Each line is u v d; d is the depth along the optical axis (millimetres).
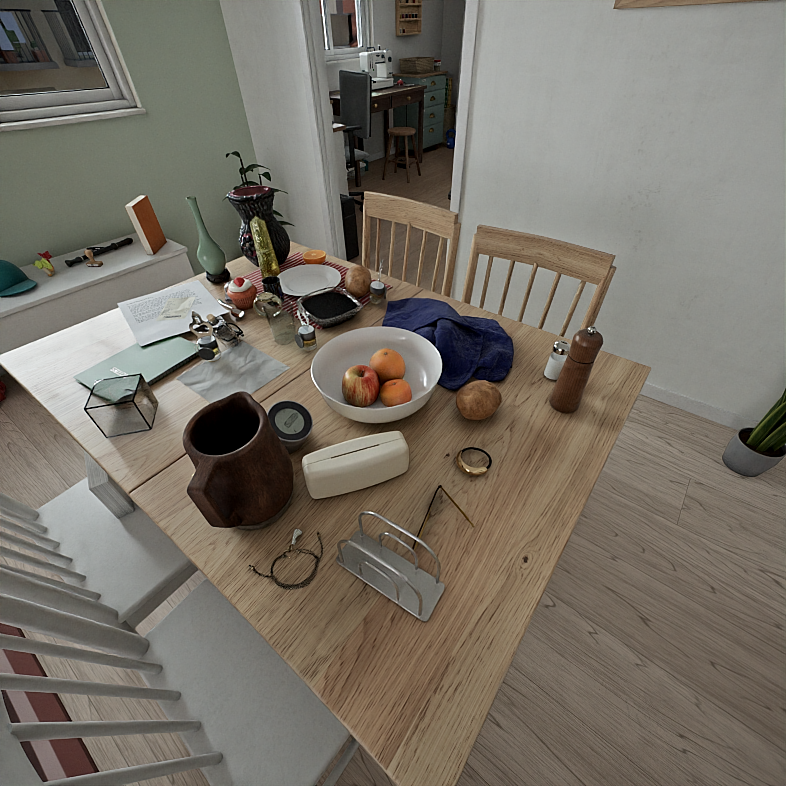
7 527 811
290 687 709
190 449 501
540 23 1400
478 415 719
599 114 1432
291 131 2330
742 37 1159
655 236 1527
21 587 622
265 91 2289
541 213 1728
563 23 1364
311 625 510
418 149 4848
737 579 1278
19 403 1905
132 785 961
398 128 4256
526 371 868
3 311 1628
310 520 616
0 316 1626
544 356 906
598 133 1462
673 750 992
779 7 1099
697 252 1477
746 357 1567
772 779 960
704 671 1105
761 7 1115
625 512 1447
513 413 777
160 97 2112
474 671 473
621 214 1554
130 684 1099
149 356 905
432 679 468
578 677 1094
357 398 750
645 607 1219
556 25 1378
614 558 1326
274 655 744
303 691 704
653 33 1254
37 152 1842
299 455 708
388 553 572
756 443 1495
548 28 1394
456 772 413
